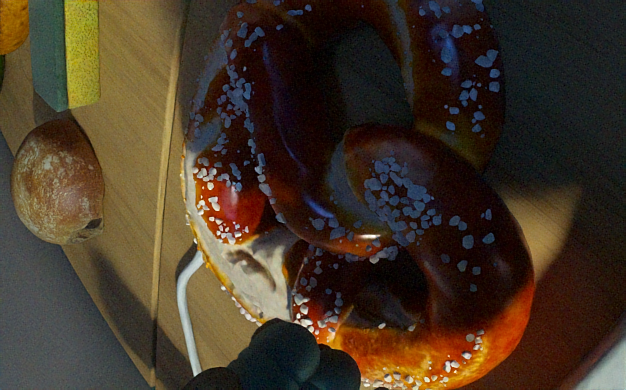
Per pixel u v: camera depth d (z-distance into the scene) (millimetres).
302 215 142
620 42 105
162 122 275
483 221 118
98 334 487
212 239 200
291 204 143
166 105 267
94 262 450
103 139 348
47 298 500
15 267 516
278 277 179
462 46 115
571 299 134
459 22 114
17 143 585
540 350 146
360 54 165
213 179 189
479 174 124
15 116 559
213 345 310
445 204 116
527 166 134
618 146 113
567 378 124
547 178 131
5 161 637
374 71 163
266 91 139
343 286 160
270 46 138
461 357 135
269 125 140
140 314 395
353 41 166
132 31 274
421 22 116
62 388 430
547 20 117
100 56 316
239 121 175
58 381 434
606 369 110
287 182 142
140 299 383
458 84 118
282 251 178
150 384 441
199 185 192
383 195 120
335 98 179
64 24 290
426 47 117
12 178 356
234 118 174
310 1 136
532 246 140
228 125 175
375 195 123
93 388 440
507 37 127
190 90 245
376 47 160
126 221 356
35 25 312
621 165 114
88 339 479
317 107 142
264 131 142
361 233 141
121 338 461
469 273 122
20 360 436
